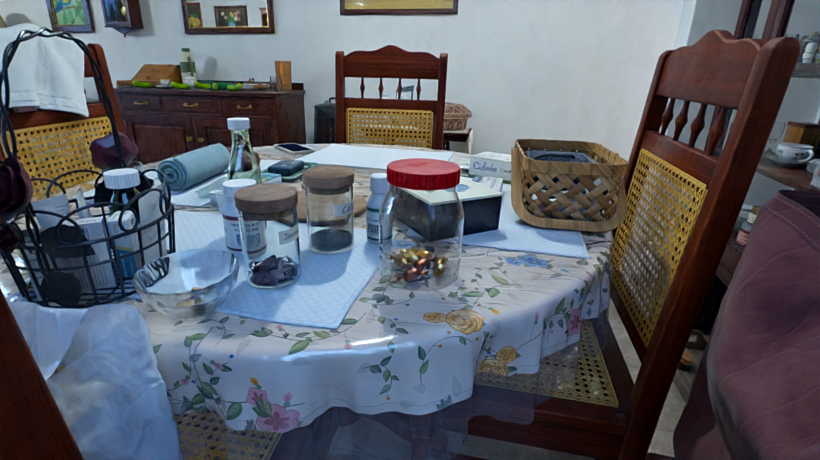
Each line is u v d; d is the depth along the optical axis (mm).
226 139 2849
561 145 947
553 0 2496
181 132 2914
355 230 734
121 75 3361
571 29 2526
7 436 214
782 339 450
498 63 2686
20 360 219
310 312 489
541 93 2687
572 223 755
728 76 601
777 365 435
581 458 1181
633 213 890
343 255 639
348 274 580
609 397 789
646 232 806
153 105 2886
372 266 604
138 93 2878
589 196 744
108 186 558
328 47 2902
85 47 521
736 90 575
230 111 2764
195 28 3056
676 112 1598
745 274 503
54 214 434
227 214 606
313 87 3025
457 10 2618
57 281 454
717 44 647
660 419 1319
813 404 380
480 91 2770
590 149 929
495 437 806
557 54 2590
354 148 1456
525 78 2679
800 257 458
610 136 2678
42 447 234
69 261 482
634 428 724
